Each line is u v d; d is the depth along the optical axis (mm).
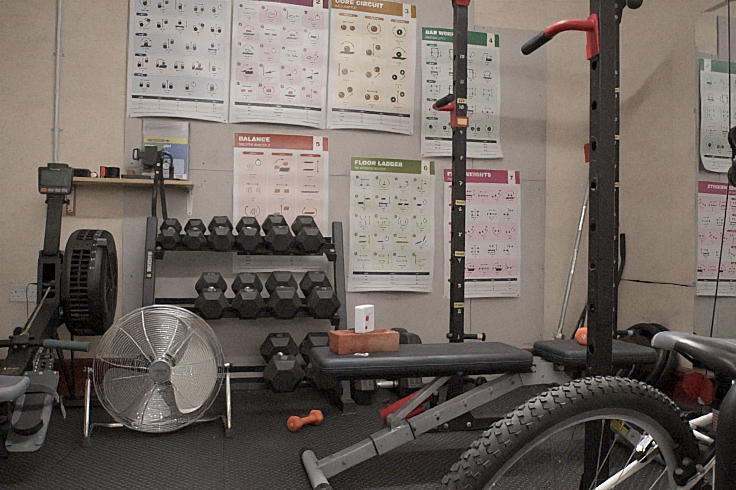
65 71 3176
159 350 2464
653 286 3440
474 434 2628
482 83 3685
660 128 3400
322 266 3464
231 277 3361
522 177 3762
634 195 3615
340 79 3489
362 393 3064
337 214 3497
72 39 3184
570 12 3857
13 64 3117
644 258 3520
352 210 3513
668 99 3338
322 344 3025
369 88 3524
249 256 3372
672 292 3291
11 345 2262
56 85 3145
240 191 3356
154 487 1979
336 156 3496
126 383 2473
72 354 2888
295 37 3426
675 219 3278
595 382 893
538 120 3788
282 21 3407
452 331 2676
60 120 3171
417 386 3128
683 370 3128
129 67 3223
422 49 3606
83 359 3168
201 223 3131
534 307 3780
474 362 2053
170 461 2227
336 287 3153
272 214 3245
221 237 2960
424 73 3601
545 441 2537
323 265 3467
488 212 3694
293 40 3424
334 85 3480
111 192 3230
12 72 3116
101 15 3217
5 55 3108
